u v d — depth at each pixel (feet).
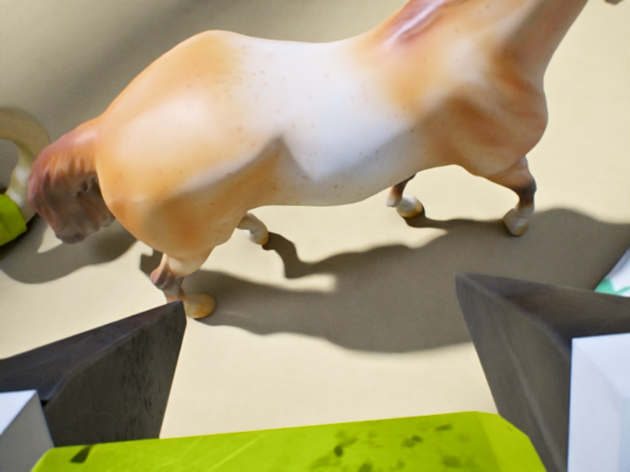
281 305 0.803
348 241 0.838
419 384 0.736
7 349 0.812
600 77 0.928
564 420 0.222
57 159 0.515
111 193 0.490
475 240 0.819
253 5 1.080
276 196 0.515
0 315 0.837
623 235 0.801
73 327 0.818
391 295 0.794
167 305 0.402
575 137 0.881
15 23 1.120
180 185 0.463
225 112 0.445
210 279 0.831
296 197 0.513
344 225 0.850
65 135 0.515
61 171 0.523
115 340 0.299
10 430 0.198
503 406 0.312
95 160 0.499
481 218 0.834
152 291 0.832
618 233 0.803
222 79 0.454
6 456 0.195
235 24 1.061
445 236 0.827
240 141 0.447
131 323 0.345
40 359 0.274
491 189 0.854
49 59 1.066
